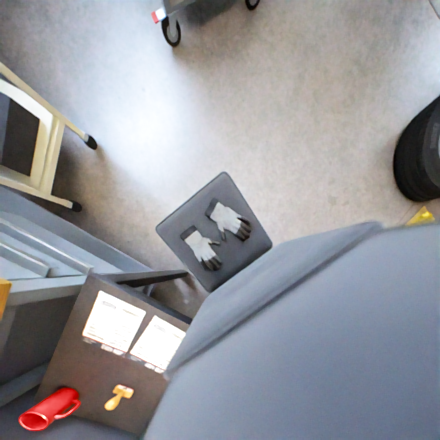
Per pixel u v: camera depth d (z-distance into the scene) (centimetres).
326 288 10.8
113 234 103.2
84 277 52.1
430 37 90.8
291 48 86.1
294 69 88.9
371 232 18.5
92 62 79.4
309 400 5.6
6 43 74.1
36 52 76.1
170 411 10.4
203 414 8.3
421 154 92.3
